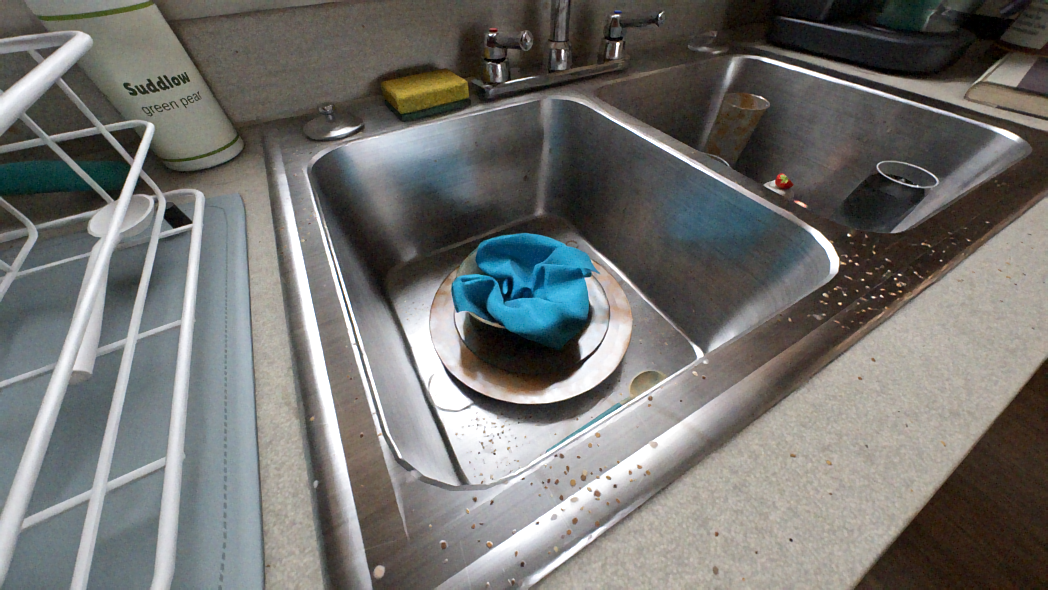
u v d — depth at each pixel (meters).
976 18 0.627
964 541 0.866
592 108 0.427
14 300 0.224
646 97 0.533
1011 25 0.514
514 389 0.353
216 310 0.216
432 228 0.493
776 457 0.159
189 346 0.172
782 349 0.194
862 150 0.485
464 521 0.142
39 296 0.226
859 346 0.197
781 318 0.208
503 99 0.441
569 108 0.454
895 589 0.808
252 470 0.154
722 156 0.631
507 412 0.358
